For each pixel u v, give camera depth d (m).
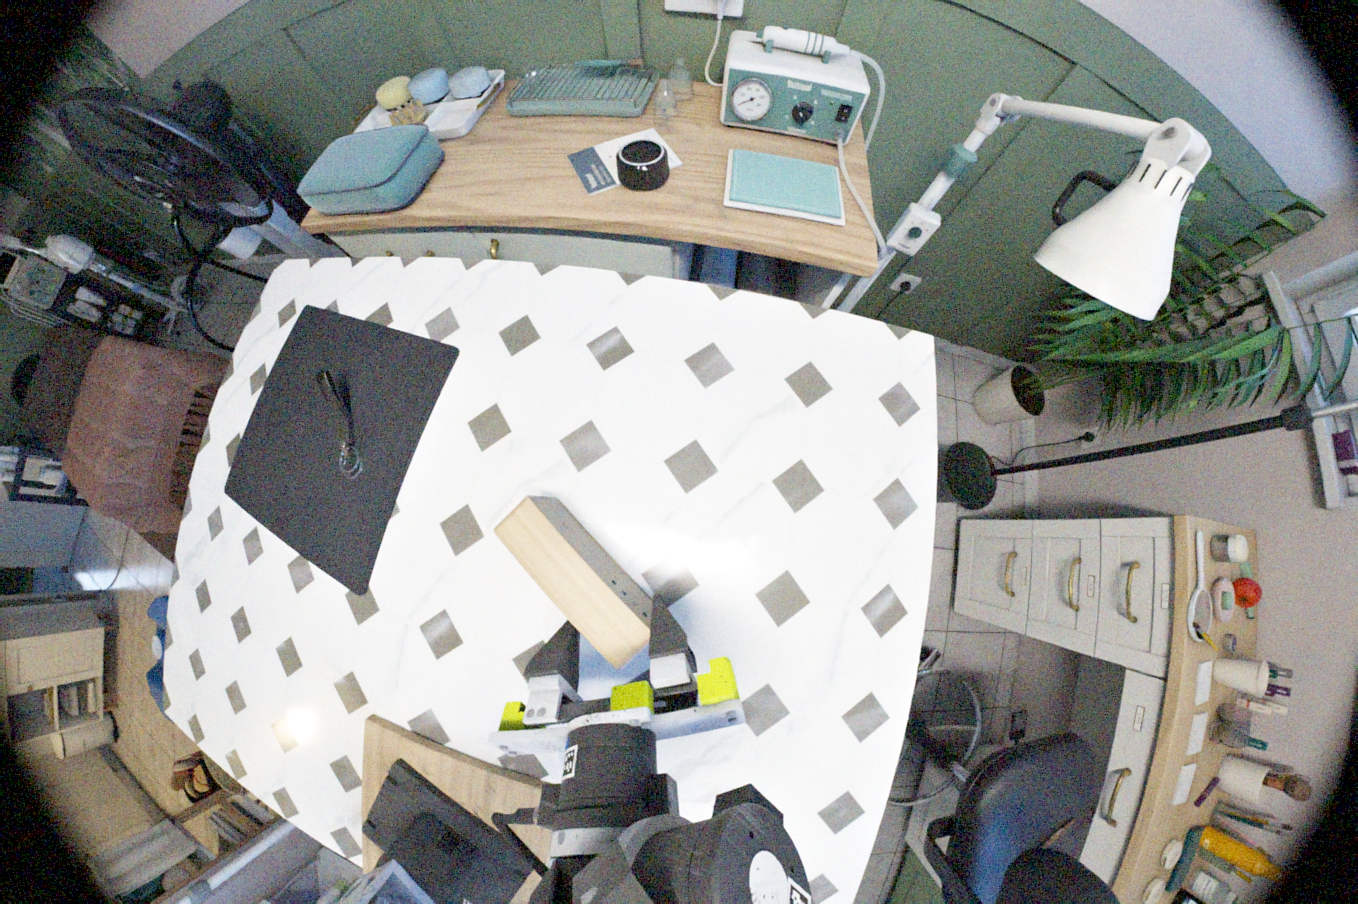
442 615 0.281
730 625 0.285
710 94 0.532
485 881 0.201
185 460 0.775
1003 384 1.072
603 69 0.525
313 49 0.423
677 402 0.329
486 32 0.471
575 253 0.562
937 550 1.120
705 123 0.508
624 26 0.465
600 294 0.355
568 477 0.312
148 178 0.252
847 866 0.227
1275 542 0.321
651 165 0.427
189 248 0.556
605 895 0.067
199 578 0.271
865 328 0.351
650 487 0.311
